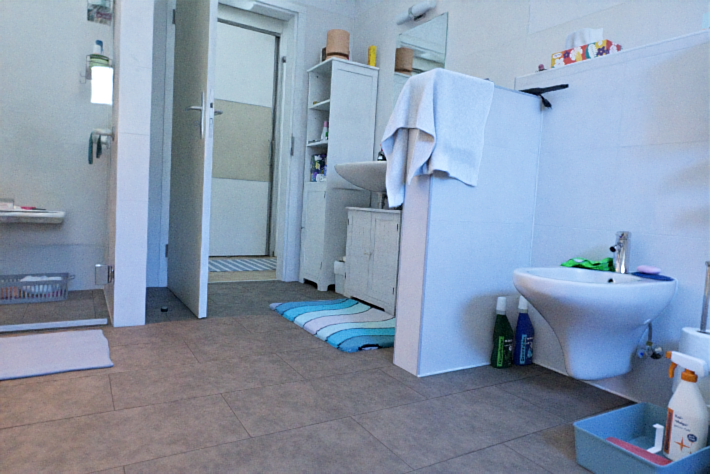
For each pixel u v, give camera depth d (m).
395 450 1.174
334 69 3.117
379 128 3.283
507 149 1.831
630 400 1.585
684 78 1.468
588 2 1.955
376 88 3.299
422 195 1.685
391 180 1.757
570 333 1.396
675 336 1.478
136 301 2.129
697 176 1.432
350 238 3.030
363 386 1.574
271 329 2.198
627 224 1.613
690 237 1.447
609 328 1.366
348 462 1.107
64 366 1.573
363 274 2.894
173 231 2.872
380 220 2.741
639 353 1.496
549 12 2.117
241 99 4.685
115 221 2.091
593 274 1.584
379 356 1.896
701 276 1.419
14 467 1.013
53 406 1.304
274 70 4.832
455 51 2.629
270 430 1.239
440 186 1.671
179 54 2.793
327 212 3.183
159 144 2.980
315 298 2.958
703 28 1.464
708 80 1.411
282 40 4.838
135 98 2.055
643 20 1.753
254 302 2.745
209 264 4.114
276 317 2.426
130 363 1.662
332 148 3.161
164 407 1.337
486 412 1.426
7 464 1.022
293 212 3.482
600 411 1.482
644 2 1.751
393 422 1.325
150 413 1.296
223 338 2.016
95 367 1.591
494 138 1.789
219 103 4.578
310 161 3.479
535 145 1.913
